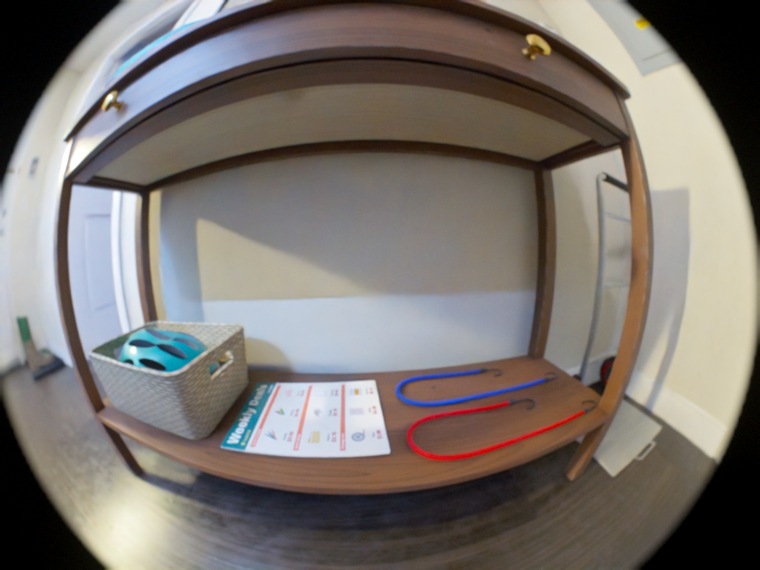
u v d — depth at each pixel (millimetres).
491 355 549
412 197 474
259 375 486
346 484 223
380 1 122
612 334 577
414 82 199
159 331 339
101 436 272
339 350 526
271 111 258
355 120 318
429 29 135
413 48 142
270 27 124
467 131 338
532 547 162
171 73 122
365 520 297
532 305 532
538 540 171
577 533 139
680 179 193
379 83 204
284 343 518
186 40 103
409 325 523
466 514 286
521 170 469
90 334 671
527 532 200
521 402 350
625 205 474
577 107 163
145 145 218
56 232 130
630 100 254
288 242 479
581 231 503
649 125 231
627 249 501
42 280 391
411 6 125
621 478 193
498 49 139
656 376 339
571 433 237
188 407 241
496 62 144
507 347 548
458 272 507
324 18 127
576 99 150
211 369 347
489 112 263
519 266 512
